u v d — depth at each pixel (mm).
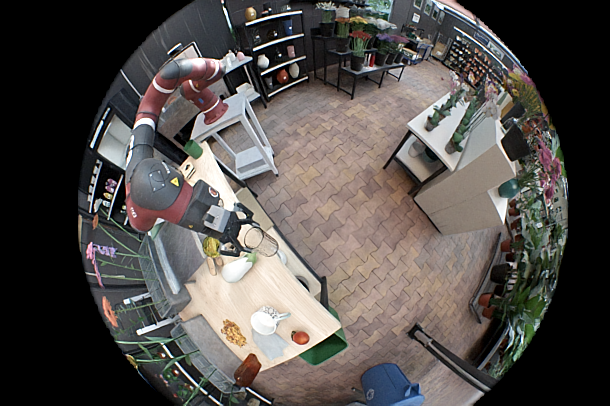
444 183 947
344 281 1304
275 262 503
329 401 823
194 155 589
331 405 786
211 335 375
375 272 1318
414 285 1264
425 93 2073
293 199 1503
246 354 392
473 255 1294
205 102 549
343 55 1292
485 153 486
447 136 876
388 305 1226
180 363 490
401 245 1375
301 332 402
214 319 431
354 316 1210
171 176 157
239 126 1796
